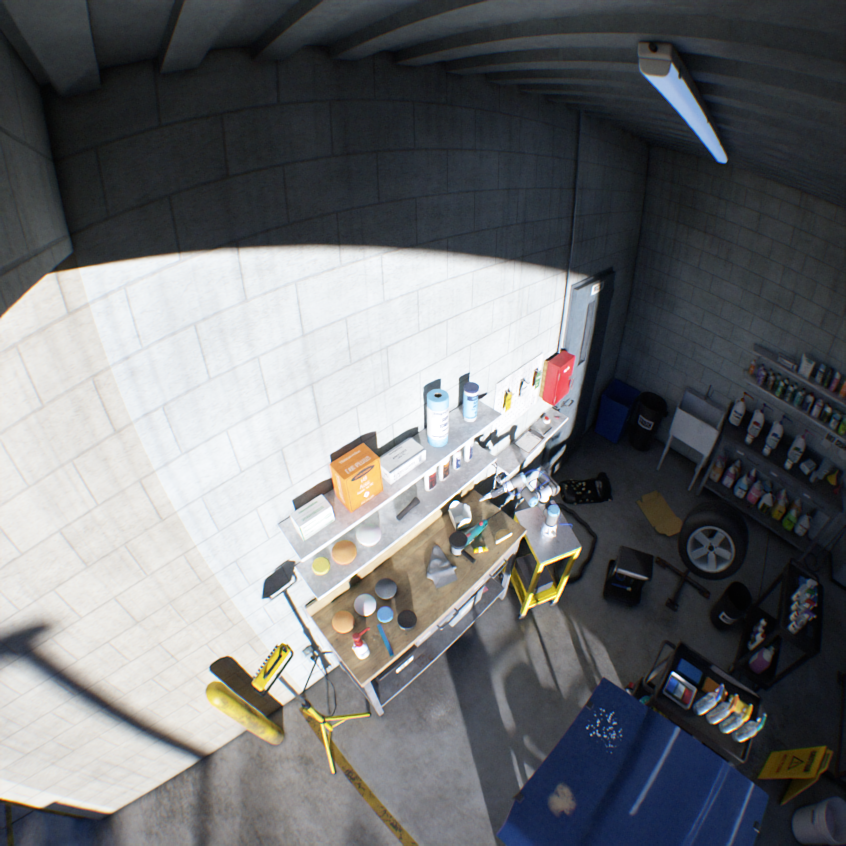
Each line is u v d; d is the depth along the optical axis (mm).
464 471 2410
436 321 1940
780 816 1148
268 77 882
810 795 1148
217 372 1225
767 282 2742
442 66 1277
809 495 2546
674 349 3991
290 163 1091
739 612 2285
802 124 654
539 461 3864
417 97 1285
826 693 1665
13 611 775
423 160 1459
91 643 1082
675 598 2824
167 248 924
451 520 2689
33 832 992
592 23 621
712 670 1651
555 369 2955
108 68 544
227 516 1473
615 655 2574
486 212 1865
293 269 1286
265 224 1133
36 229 396
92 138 608
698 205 3052
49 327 717
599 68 939
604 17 590
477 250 1939
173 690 1523
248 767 1926
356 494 1731
